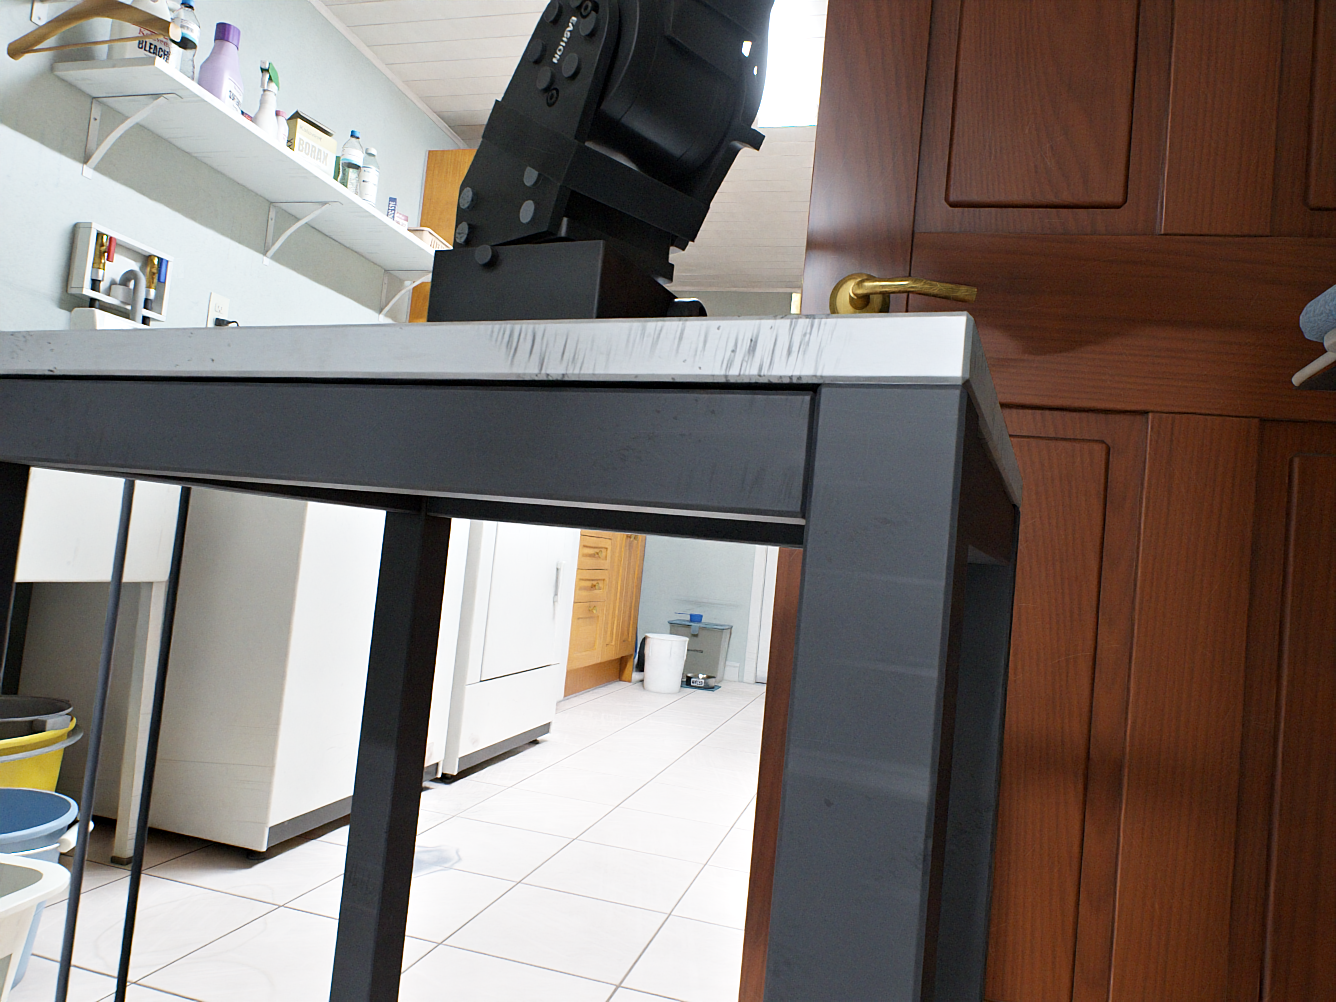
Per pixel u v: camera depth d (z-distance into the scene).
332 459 0.263
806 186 3.820
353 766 1.986
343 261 3.050
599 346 0.229
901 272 0.954
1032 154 0.938
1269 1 0.898
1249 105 0.894
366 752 0.595
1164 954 0.851
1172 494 0.881
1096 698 0.891
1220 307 0.885
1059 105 0.936
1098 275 0.912
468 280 0.390
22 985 1.232
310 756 1.837
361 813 0.592
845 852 0.192
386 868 0.584
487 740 2.581
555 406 0.234
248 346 0.279
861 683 0.194
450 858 1.871
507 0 2.713
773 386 0.215
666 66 0.370
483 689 2.531
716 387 0.224
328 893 1.637
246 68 2.562
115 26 2.022
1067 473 0.906
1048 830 0.883
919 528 0.193
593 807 2.346
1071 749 0.885
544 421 0.235
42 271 2.023
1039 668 0.897
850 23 0.988
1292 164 0.891
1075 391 0.908
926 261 0.950
